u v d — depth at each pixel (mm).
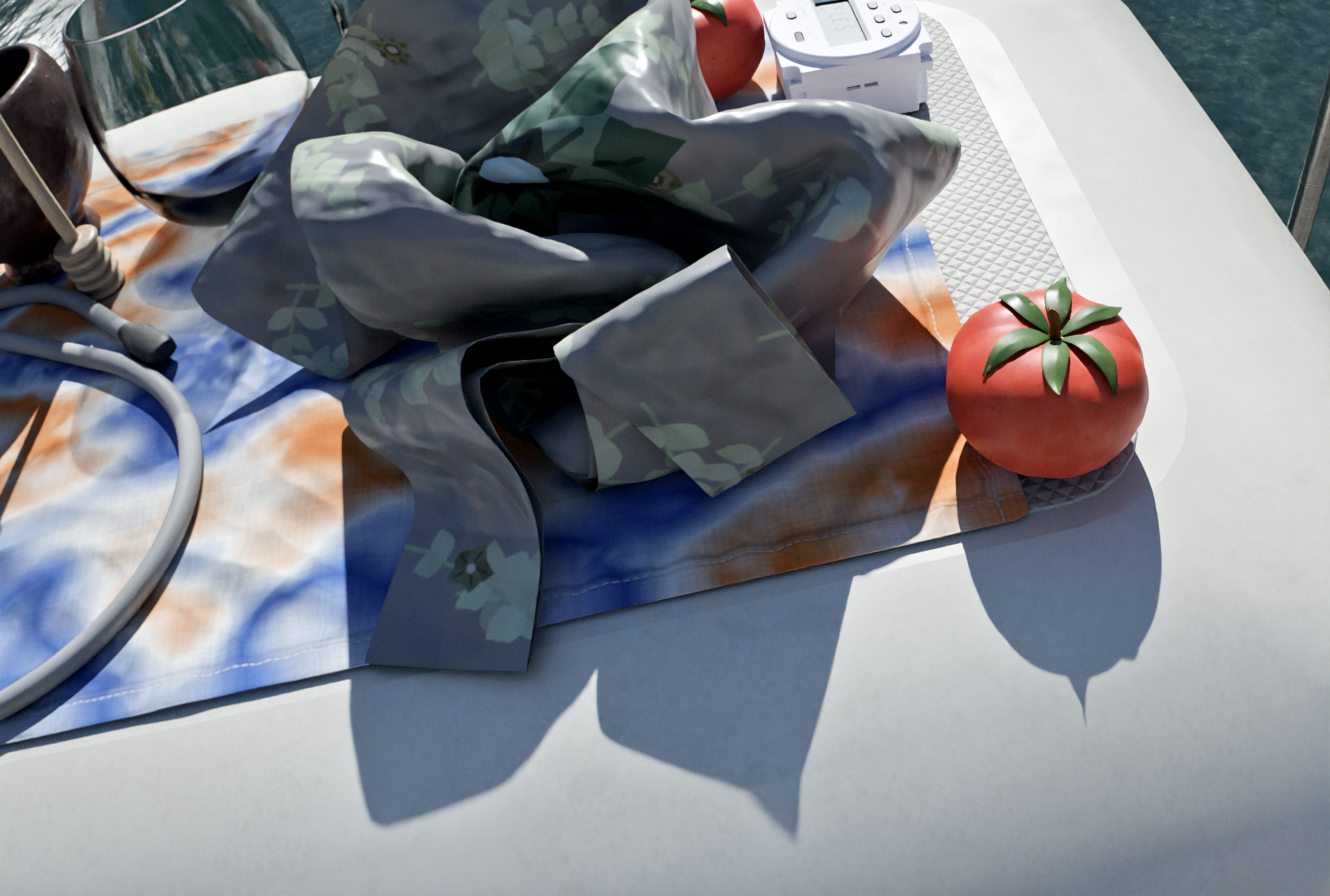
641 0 337
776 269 294
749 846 271
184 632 280
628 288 296
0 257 345
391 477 315
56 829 249
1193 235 391
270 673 274
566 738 273
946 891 281
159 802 256
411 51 314
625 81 278
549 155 283
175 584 290
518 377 315
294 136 329
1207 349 353
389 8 299
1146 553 306
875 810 277
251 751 265
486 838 260
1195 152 447
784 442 304
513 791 266
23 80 319
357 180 251
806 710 281
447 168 296
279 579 292
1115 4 563
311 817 258
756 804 271
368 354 332
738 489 313
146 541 299
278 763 264
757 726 278
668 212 325
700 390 280
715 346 271
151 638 279
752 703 281
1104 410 286
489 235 262
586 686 280
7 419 329
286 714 270
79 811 252
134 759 260
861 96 409
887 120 303
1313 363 359
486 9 310
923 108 426
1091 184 401
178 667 274
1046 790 285
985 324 296
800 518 307
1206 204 405
